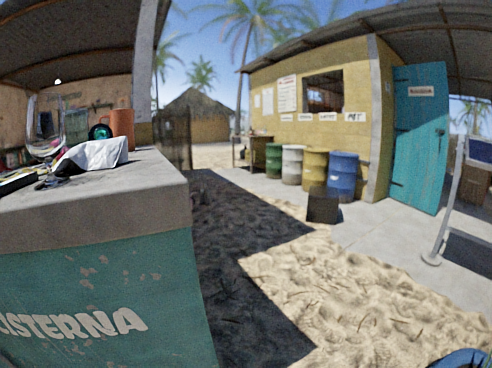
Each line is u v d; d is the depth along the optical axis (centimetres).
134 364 28.7
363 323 73.0
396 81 200.7
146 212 23.8
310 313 87.1
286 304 95.5
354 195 255.5
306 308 90.9
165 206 24.8
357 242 149.0
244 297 102.5
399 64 211.3
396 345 52.8
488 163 47.9
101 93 308.3
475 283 58.7
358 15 153.4
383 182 235.1
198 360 37.6
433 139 164.2
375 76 188.5
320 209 184.5
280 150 348.3
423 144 181.0
